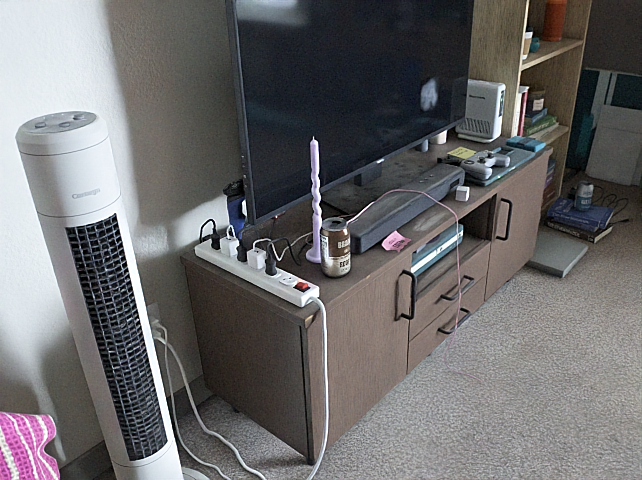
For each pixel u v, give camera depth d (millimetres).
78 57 1137
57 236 931
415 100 1699
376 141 1611
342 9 1353
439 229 1480
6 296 1168
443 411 1623
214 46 1372
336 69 1399
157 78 1283
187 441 1561
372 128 1579
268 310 1241
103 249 963
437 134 1856
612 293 2088
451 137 2057
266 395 1387
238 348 1391
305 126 1375
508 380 1721
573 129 3057
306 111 1363
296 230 1484
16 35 1040
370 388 1464
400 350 1529
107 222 993
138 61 1237
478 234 1795
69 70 1132
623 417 1576
